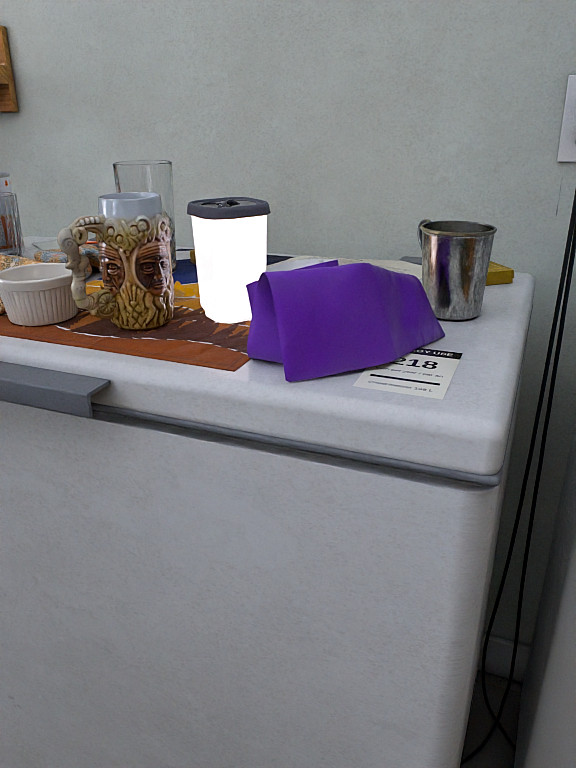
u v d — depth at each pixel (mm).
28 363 617
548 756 843
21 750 947
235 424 547
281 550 587
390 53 928
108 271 632
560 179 906
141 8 1044
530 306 769
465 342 623
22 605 790
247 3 977
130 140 1145
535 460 1082
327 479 537
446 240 645
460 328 662
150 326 660
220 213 622
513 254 970
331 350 535
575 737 814
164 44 1053
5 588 791
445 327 665
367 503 530
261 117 1038
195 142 1099
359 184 1019
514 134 907
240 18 990
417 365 568
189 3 1011
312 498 550
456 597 534
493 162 931
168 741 782
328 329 531
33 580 760
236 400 537
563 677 786
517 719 1180
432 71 916
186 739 765
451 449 478
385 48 928
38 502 698
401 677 591
